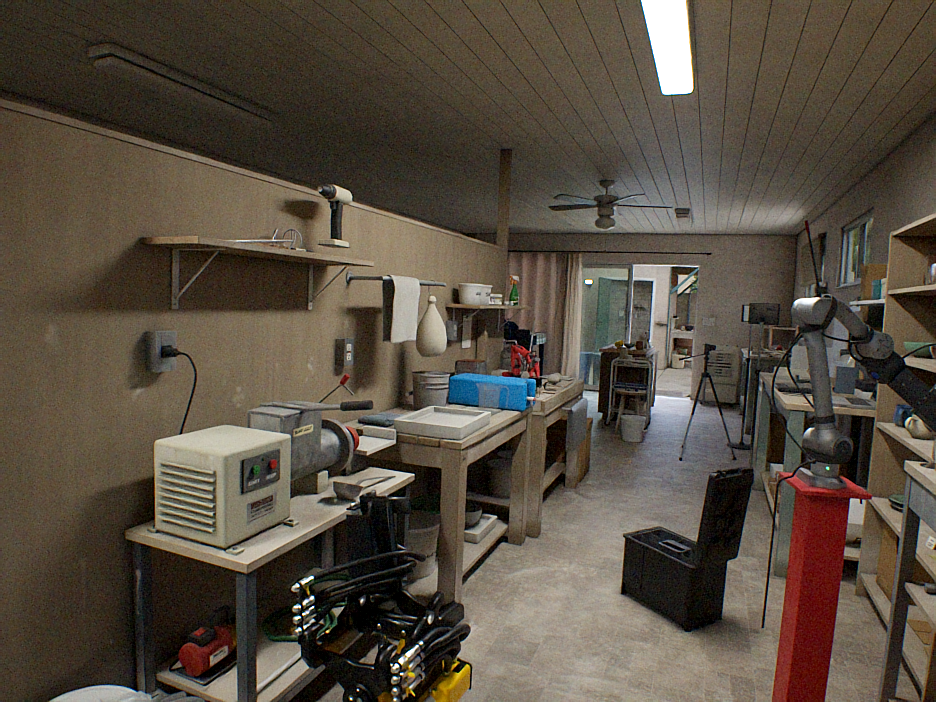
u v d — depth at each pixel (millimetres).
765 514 3971
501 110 3613
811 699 1517
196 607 1913
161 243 1612
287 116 3892
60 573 1474
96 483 1561
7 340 1327
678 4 2036
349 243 2612
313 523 1766
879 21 2220
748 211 6725
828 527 1486
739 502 2434
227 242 1658
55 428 1447
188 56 2907
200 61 2970
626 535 2773
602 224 5479
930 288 2163
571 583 2886
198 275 1846
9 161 1301
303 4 2351
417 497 3045
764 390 4465
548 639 2383
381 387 2954
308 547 2471
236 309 2009
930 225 2329
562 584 2873
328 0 2313
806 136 3777
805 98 3109
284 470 1729
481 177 5611
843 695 2040
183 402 1823
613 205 5469
